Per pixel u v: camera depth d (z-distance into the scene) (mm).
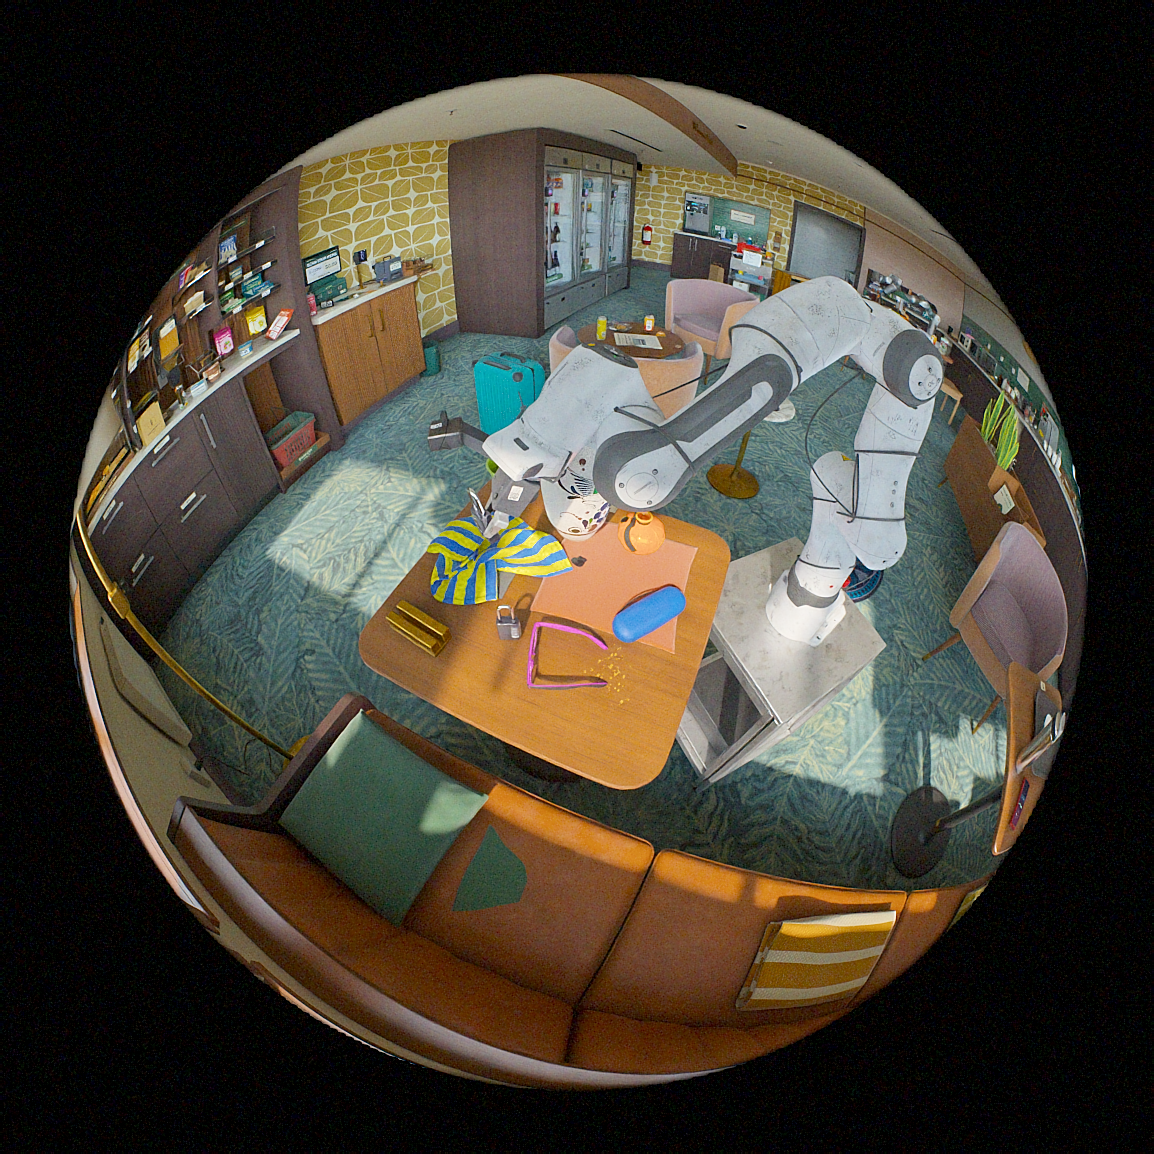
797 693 805
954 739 1307
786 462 2470
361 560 1894
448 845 754
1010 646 1099
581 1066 266
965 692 1448
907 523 2188
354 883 635
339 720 916
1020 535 1143
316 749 848
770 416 1771
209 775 1042
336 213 1809
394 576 1838
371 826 701
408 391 2974
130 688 724
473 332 3793
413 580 883
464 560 882
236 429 1704
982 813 1021
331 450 2495
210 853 403
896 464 525
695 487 2256
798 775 1309
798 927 603
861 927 578
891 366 372
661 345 2525
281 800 741
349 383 2362
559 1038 372
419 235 2683
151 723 849
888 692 1493
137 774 450
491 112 1304
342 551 1929
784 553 1049
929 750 1299
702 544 964
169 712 966
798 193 4058
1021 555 1184
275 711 1394
